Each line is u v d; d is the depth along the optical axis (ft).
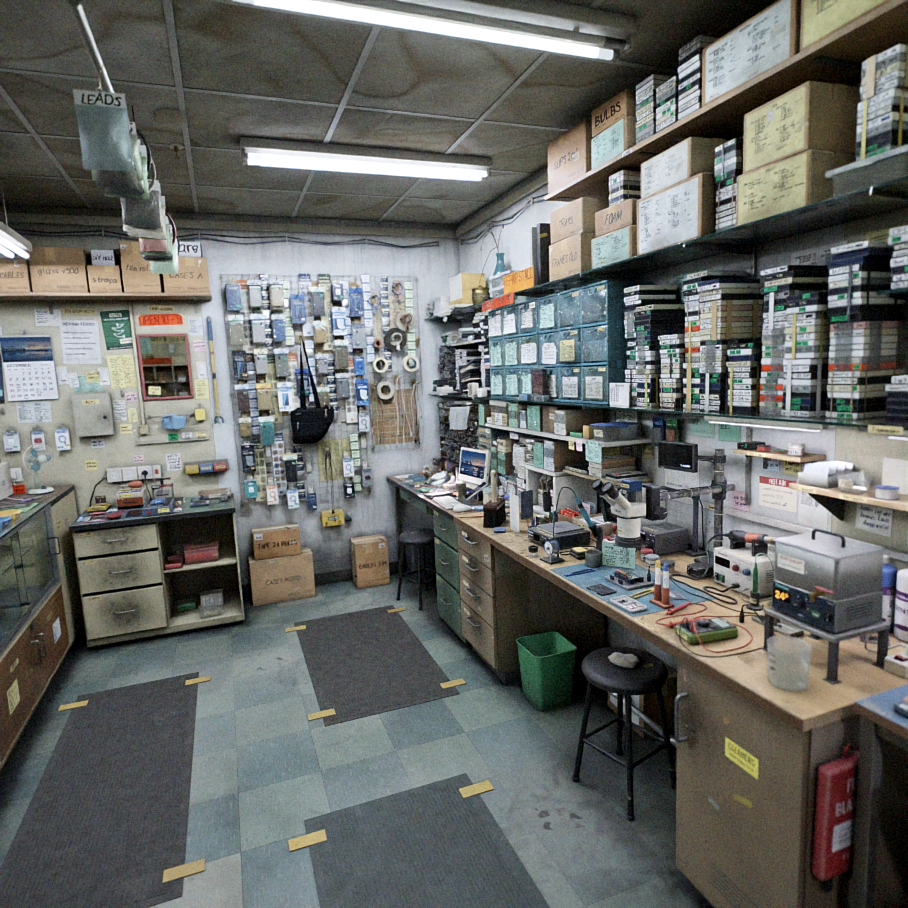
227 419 13.473
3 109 7.662
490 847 6.395
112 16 5.826
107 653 11.435
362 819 6.872
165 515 11.615
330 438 14.325
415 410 14.977
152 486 12.599
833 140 5.278
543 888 5.876
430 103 8.036
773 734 4.541
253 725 8.851
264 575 13.459
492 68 7.170
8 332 11.875
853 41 4.857
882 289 5.132
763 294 6.557
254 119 8.290
